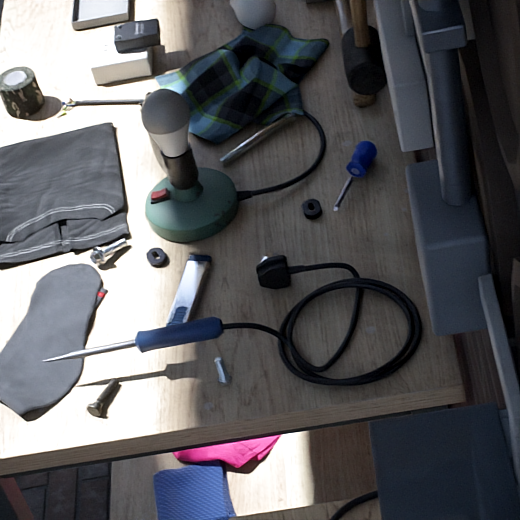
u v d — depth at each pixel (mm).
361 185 1717
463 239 893
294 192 1731
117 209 1755
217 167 1796
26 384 1559
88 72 2015
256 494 2196
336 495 2166
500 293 924
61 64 2044
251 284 1624
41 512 2457
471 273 912
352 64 1677
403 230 1643
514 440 840
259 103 1832
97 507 2442
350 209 1688
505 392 845
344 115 1826
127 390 1537
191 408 1499
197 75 1926
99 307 1644
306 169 1759
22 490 2507
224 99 1857
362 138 1784
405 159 1737
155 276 1665
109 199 1772
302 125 1828
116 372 1560
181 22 2066
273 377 1510
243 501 2191
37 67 2050
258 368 1524
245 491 2205
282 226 1688
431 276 912
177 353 1564
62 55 2061
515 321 864
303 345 1536
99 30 2092
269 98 1839
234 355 1545
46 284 1678
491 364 1081
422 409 1508
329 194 1715
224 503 2189
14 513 1601
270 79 1833
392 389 1465
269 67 1838
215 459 2231
